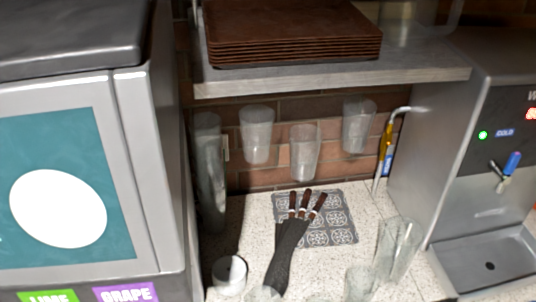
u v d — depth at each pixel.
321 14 0.792
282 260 0.999
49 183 0.357
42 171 0.347
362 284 0.961
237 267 0.939
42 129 0.321
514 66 0.744
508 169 0.787
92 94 0.311
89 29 0.324
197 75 0.677
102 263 0.440
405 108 1.007
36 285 0.450
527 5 0.979
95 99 0.314
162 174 0.375
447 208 0.930
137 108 0.327
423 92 0.941
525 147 0.843
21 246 0.401
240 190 1.215
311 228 1.097
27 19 0.352
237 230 1.091
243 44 0.646
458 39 0.832
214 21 0.750
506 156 0.849
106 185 0.371
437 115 0.893
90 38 0.309
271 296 0.935
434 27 0.879
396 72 0.709
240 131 1.080
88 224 0.398
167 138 0.430
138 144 0.349
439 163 0.905
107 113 0.325
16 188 0.353
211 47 0.653
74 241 0.410
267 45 0.662
